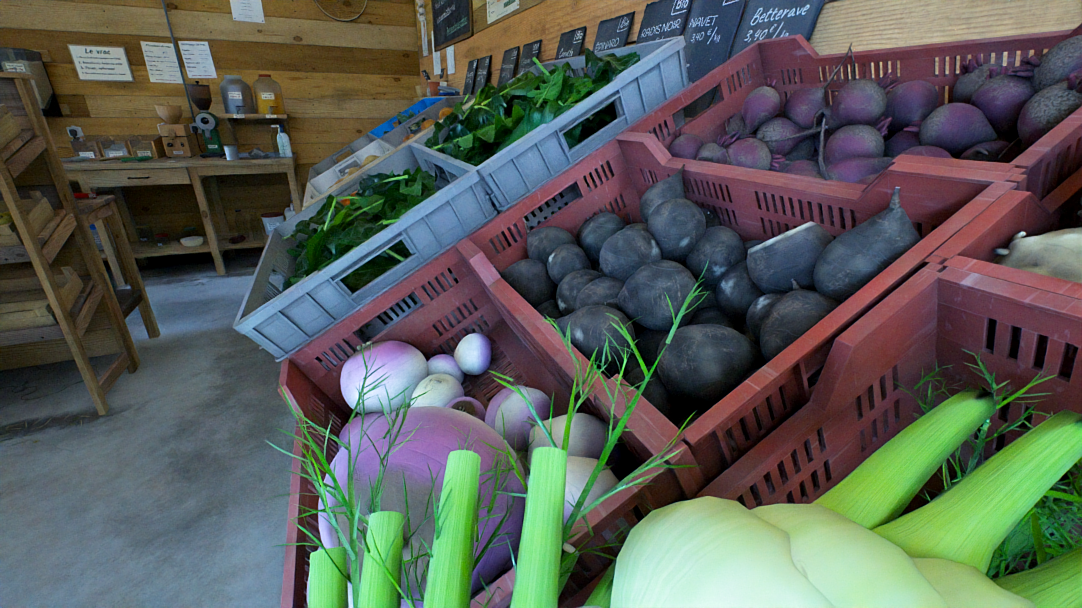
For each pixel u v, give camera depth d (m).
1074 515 0.231
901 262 0.297
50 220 1.889
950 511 0.132
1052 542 0.190
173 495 1.579
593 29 1.529
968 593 0.105
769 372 0.280
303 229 0.993
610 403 0.317
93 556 1.363
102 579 1.297
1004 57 0.629
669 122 0.749
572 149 0.721
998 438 0.335
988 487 0.138
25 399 2.081
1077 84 0.361
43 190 1.951
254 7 3.560
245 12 3.550
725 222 0.608
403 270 0.689
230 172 3.416
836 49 0.829
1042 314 0.240
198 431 1.890
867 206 0.410
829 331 0.282
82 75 3.314
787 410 0.310
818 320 0.326
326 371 0.667
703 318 0.488
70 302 1.926
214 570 1.326
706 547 0.108
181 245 3.629
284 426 1.925
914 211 0.376
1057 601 0.123
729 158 0.575
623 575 0.120
